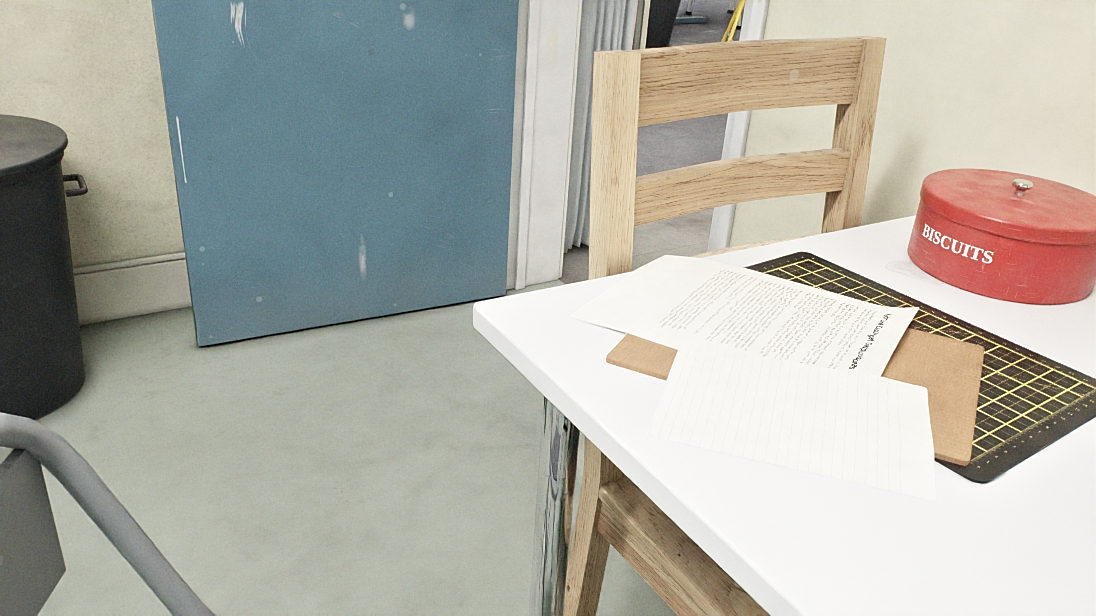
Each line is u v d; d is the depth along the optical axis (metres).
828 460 0.669
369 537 1.628
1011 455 0.685
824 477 0.652
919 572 0.568
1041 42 1.109
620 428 0.692
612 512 1.056
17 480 0.601
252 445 1.853
